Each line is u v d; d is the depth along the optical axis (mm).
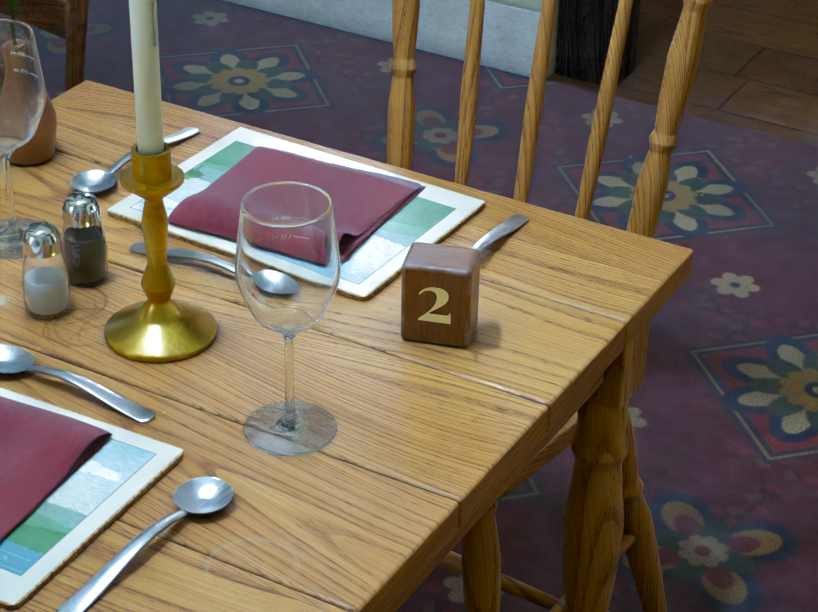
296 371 1630
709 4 2075
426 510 1472
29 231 1657
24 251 1666
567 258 1799
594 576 1957
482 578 2075
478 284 1670
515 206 1883
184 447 1535
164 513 1463
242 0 4177
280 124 3702
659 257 1804
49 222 1670
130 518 1457
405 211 1859
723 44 4059
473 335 1683
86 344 1659
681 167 3582
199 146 1979
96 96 2073
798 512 2704
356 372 1631
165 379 1616
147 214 1608
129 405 1575
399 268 1768
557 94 3838
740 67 3963
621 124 3730
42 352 1650
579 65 3883
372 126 3702
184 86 3837
